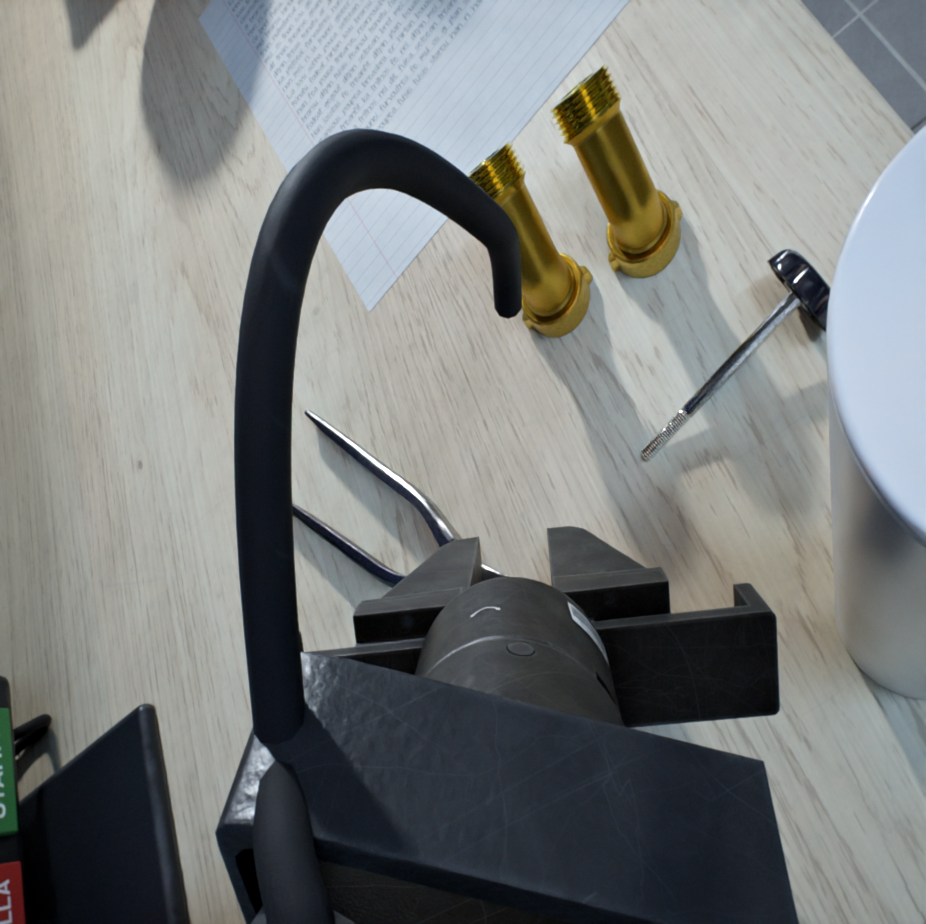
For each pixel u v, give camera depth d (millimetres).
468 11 404
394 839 75
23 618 487
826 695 252
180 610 415
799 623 261
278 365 74
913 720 238
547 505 318
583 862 76
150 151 531
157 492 447
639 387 309
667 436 292
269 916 68
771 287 291
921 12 1161
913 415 70
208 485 426
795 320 283
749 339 276
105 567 456
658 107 333
